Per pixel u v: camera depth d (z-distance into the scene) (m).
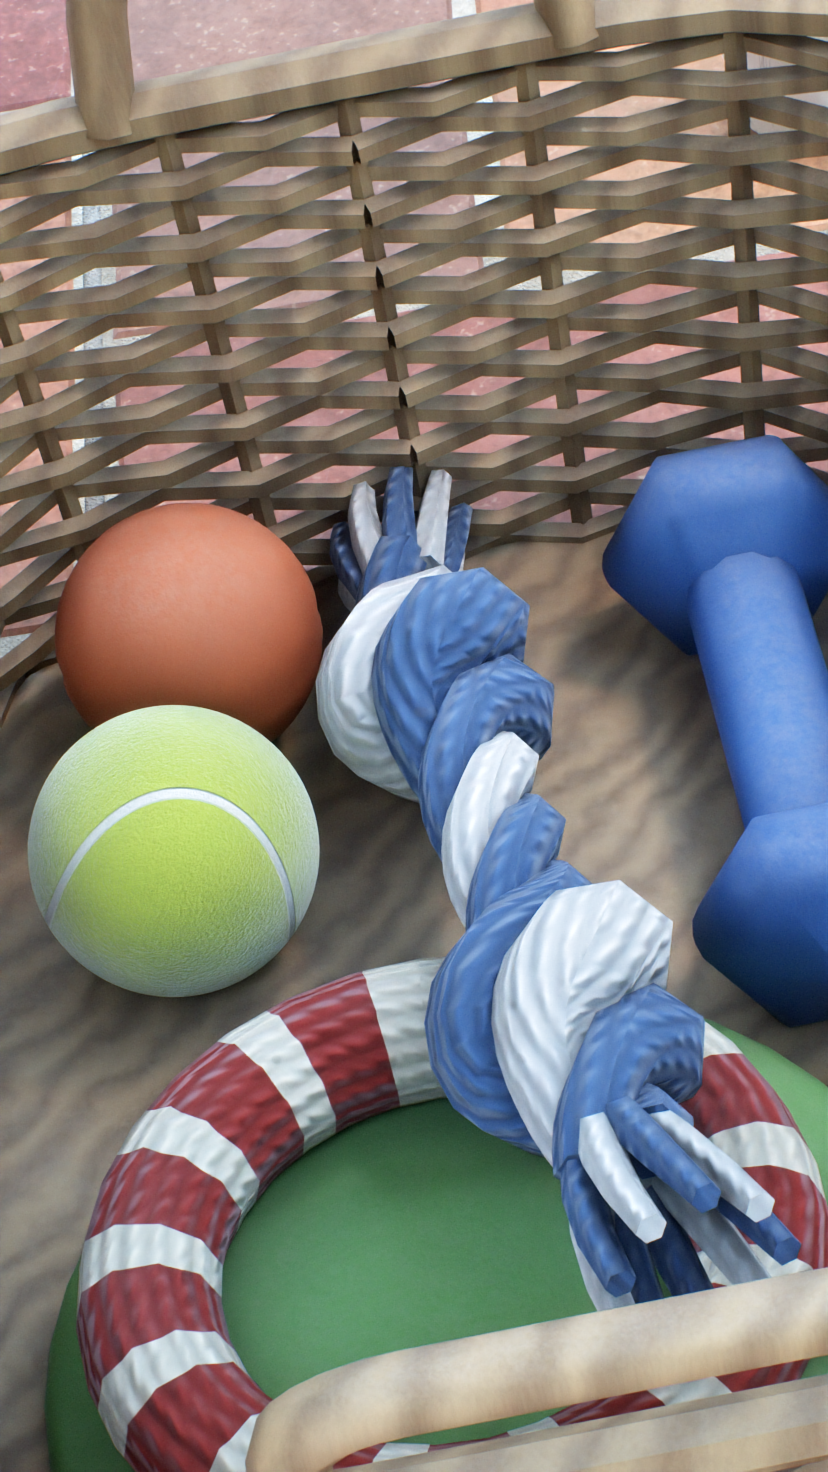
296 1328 0.823
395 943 0.924
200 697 0.931
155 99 0.924
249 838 0.882
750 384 0.984
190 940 0.883
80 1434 0.820
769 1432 0.648
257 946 0.893
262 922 0.889
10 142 0.922
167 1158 0.821
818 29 0.916
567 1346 0.613
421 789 0.873
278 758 0.901
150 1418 0.780
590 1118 0.740
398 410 0.984
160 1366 0.785
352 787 0.961
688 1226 0.736
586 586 0.997
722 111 0.941
